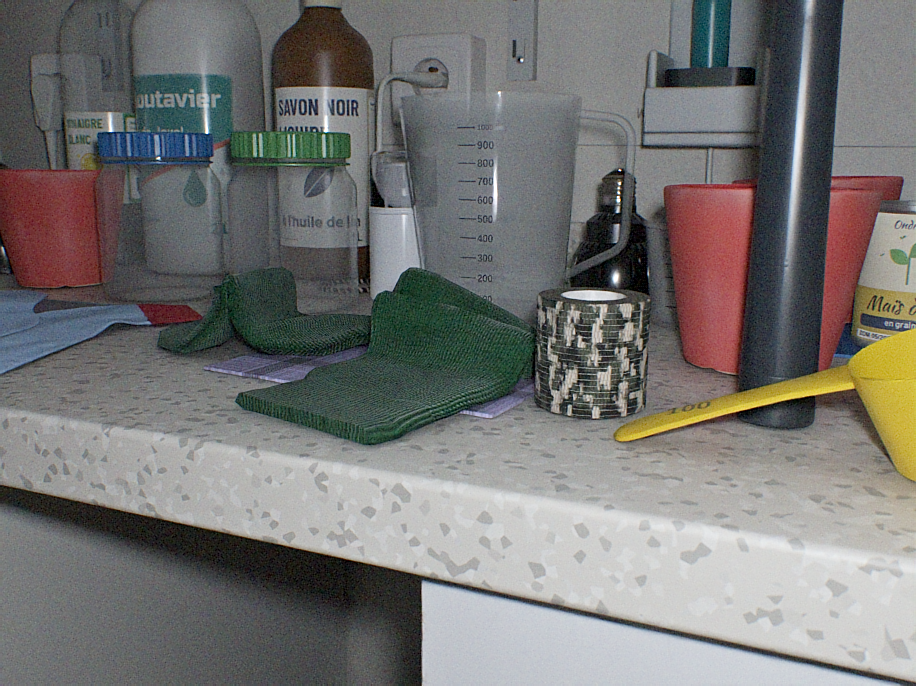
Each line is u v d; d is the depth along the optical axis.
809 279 0.362
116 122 0.869
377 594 1.030
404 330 0.442
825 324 0.451
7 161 1.140
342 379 0.414
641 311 0.385
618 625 0.318
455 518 0.312
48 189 0.713
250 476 0.347
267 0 0.944
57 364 0.481
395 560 0.326
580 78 0.826
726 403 0.341
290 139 0.607
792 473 0.324
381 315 0.444
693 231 0.456
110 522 0.689
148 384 0.442
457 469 0.326
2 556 0.602
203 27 0.778
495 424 0.380
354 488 0.328
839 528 0.277
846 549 0.263
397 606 1.022
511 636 0.337
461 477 0.318
